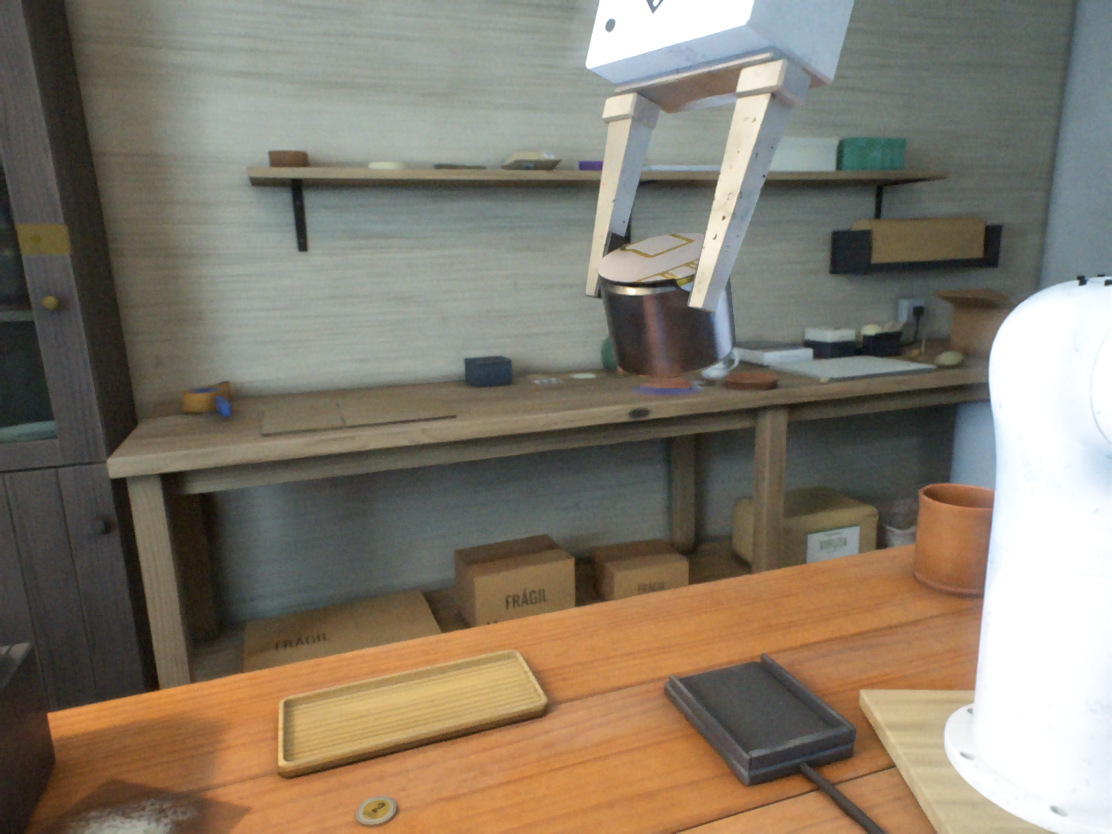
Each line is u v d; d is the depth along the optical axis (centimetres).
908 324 288.3
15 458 165.0
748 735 53.9
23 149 154.5
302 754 54.7
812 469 287.3
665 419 201.5
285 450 160.4
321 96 204.8
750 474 278.2
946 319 294.0
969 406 266.6
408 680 63.4
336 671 66.2
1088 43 280.4
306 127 205.1
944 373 217.9
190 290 203.7
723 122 245.7
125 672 181.9
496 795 50.5
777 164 235.5
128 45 188.5
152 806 50.8
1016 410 44.1
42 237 158.5
